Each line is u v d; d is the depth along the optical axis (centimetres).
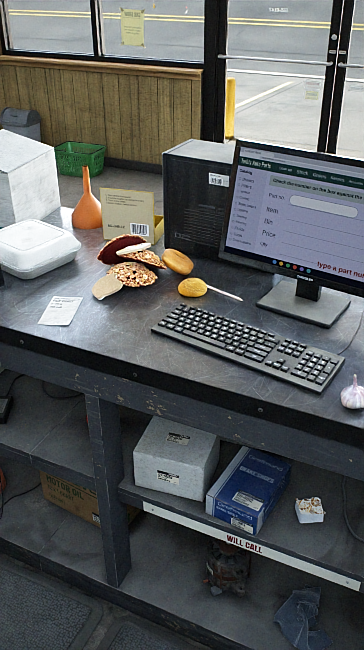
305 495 166.9
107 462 160.4
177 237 180.1
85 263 177.6
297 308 152.4
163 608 182.7
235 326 143.9
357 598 184.9
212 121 513.8
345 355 137.5
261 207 153.0
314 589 184.9
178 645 181.4
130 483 171.0
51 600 194.2
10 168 185.6
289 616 177.5
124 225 187.1
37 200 201.4
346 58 448.6
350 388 120.9
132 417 194.8
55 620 188.4
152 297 160.4
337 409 121.6
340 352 136.6
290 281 167.5
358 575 145.5
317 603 179.6
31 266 165.5
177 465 160.8
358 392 119.7
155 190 518.3
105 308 155.8
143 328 147.6
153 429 170.8
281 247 152.6
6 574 202.3
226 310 154.5
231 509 155.5
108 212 186.2
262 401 124.4
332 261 146.4
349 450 121.6
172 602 184.4
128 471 174.9
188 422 137.7
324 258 147.3
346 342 141.9
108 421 155.4
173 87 508.1
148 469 165.2
